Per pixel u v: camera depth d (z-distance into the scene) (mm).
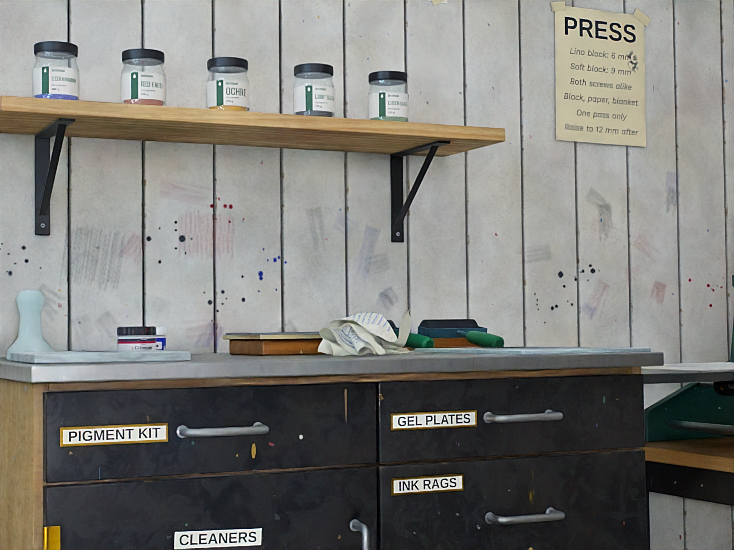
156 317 2119
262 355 1895
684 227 2591
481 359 1711
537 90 2455
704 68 2630
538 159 2449
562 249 2464
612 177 2521
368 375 1684
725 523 2604
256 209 2201
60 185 2060
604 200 2510
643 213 2549
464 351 1882
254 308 2192
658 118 2575
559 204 2465
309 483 1621
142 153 2132
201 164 2163
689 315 2587
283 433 1609
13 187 2029
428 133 2111
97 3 2098
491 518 1717
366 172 2293
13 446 1605
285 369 1591
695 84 2618
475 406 1728
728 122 2651
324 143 2174
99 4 2100
